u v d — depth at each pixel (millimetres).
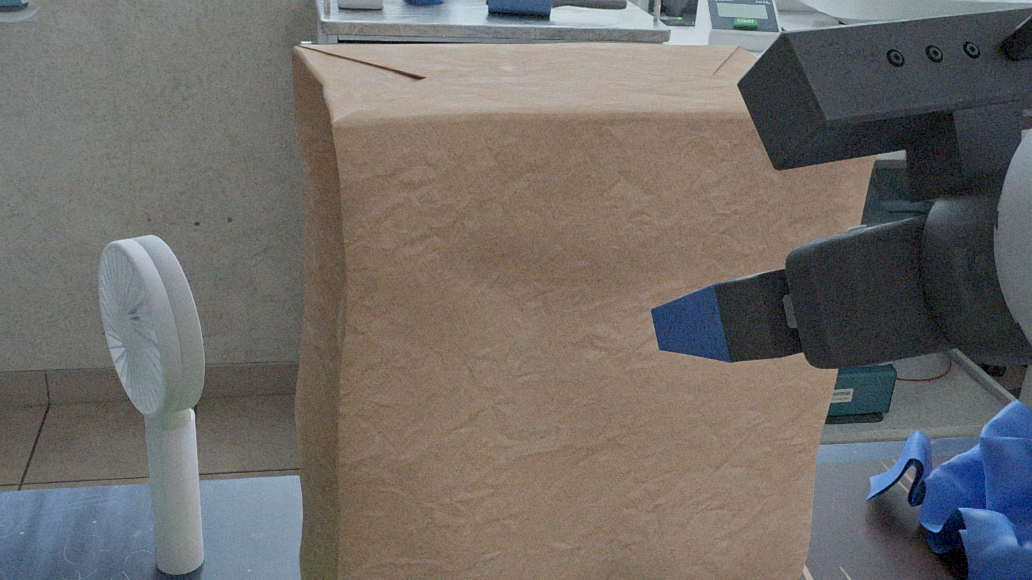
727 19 1896
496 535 528
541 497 531
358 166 447
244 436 2283
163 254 638
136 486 816
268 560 749
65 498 797
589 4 1757
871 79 300
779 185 507
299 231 2306
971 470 847
